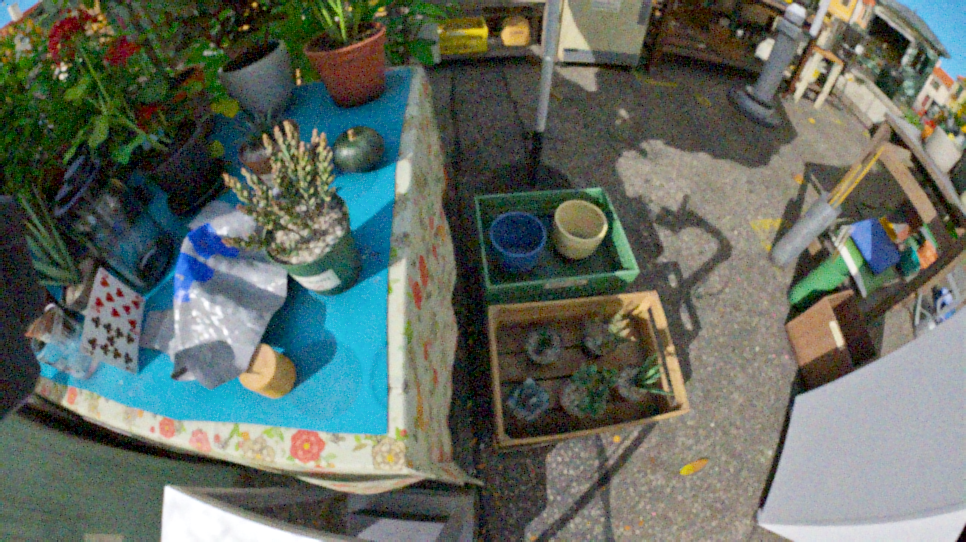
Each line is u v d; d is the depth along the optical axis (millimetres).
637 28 1787
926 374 288
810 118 2027
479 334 1089
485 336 857
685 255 1233
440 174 782
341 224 294
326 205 284
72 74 225
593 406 567
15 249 60
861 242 814
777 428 818
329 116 532
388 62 967
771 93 1727
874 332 937
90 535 221
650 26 2075
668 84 2047
